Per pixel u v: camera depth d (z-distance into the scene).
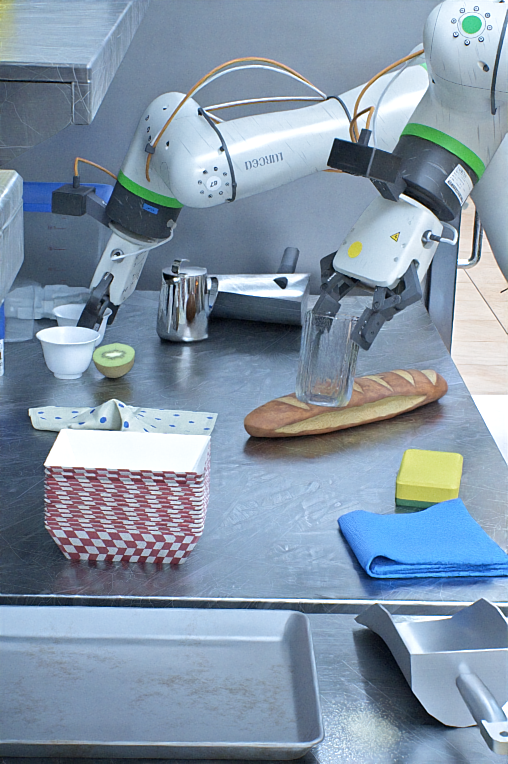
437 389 2.125
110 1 1.422
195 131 2.082
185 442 1.665
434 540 1.661
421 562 1.595
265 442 1.972
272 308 2.457
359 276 1.755
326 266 1.812
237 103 2.141
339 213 2.756
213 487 1.818
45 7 1.328
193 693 1.351
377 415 2.055
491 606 1.386
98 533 1.585
